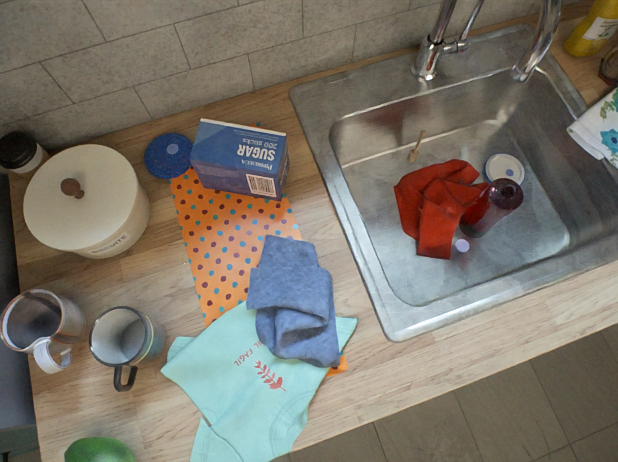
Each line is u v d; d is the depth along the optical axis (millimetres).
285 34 703
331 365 618
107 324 597
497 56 832
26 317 604
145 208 698
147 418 611
